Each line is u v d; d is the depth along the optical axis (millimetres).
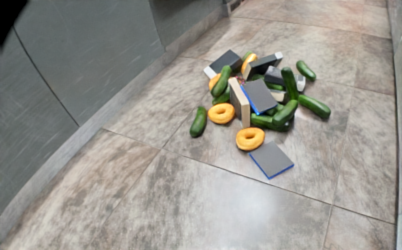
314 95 942
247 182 702
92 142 864
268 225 613
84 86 741
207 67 1075
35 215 672
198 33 1354
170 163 770
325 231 592
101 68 782
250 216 633
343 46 1194
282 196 664
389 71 1027
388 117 836
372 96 917
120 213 664
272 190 679
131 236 618
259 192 677
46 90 623
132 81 1002
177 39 1197
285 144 787
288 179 699
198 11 1247
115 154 815
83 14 652
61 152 777
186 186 709
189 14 1185
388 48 1168
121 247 599
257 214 635
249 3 1715
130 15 821
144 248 595
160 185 718
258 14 1549
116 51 818
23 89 557
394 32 1006
